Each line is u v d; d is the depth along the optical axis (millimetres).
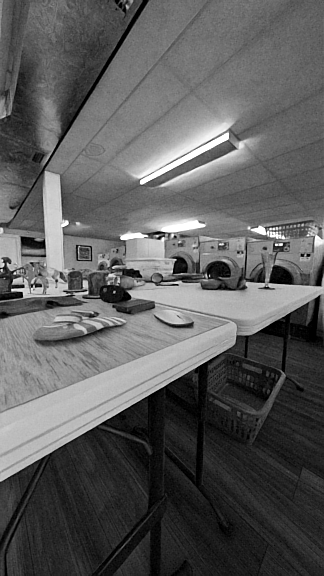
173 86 1213
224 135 1617
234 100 1308
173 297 744
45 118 1443
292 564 538
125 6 836
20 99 1280
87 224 5156
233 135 1647
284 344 1352
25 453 146
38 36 927
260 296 791
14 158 1971
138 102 1333
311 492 711
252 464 811
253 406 1147
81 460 822
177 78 1159
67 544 573
